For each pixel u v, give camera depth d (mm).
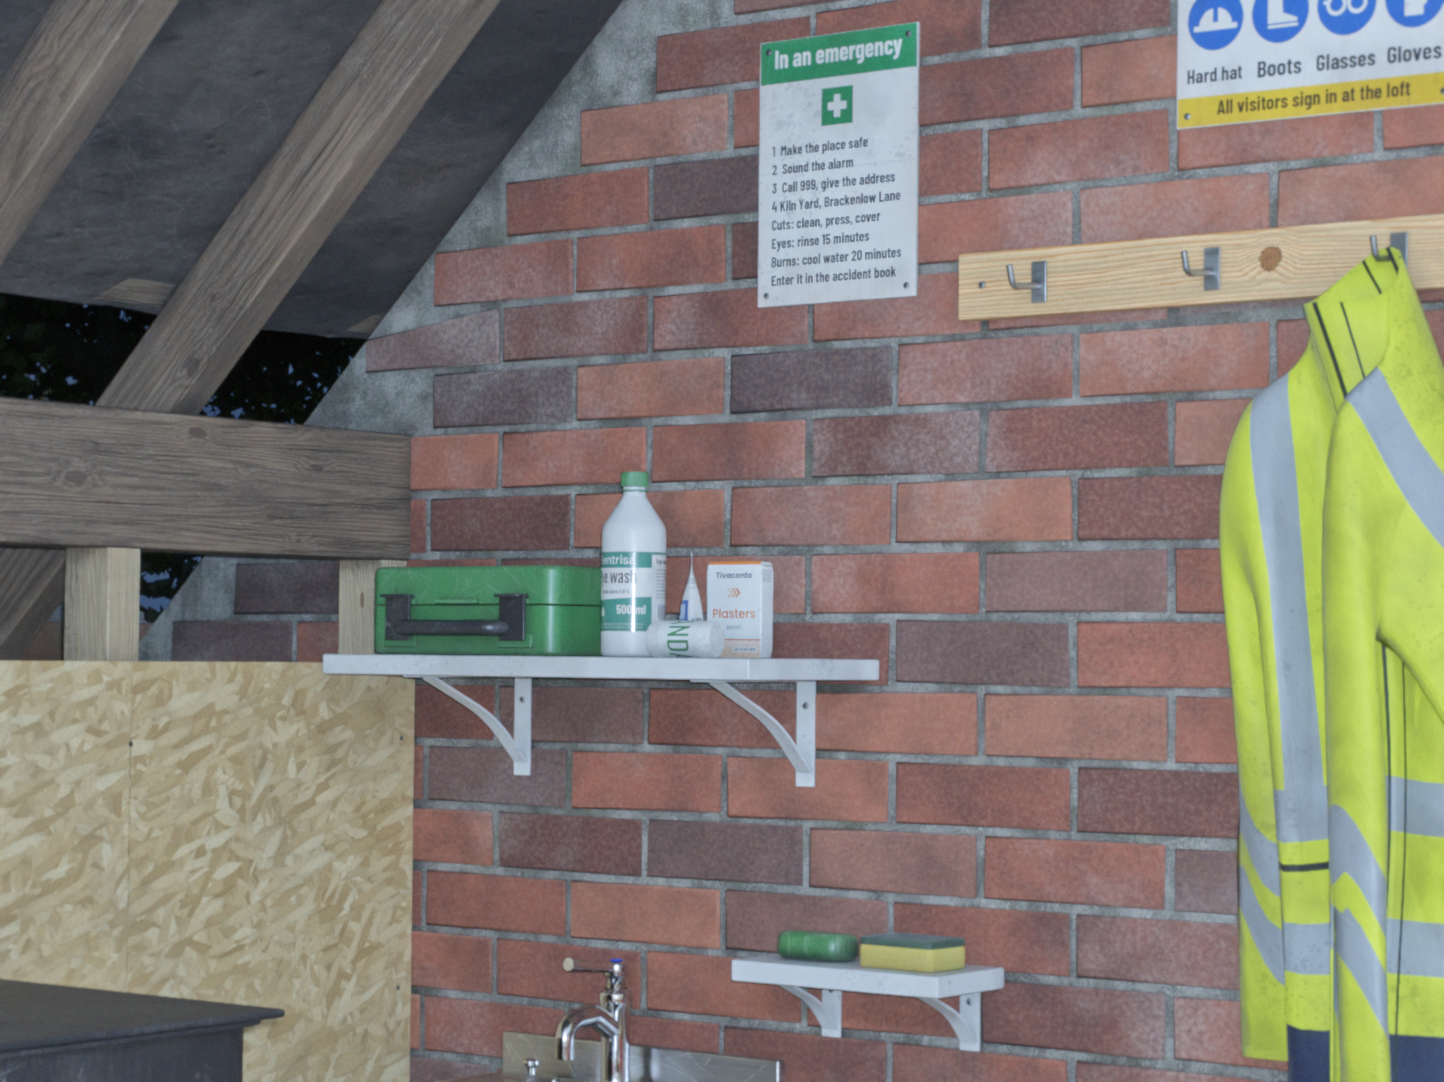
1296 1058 2905
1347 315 2835
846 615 3324
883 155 3306
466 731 3643
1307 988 2892
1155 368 3100
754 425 3402
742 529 3407
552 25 3477
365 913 3618
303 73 3326
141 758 3337
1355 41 2977
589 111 3563
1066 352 3164
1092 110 3161
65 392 41187
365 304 3718
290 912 3518
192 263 3470
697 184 3460
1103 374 3136
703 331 3449
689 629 3189
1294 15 3017
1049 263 3155
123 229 3346
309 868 3544
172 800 3373
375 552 3657
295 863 3525
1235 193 3052
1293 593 2875
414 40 3275
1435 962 2834
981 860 3210
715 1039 3405
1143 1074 3081
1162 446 3094
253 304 3417
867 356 3313
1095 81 3154
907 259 3282
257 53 3244
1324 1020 2892
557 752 3556
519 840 3587
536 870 3575
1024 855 3174
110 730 3302
